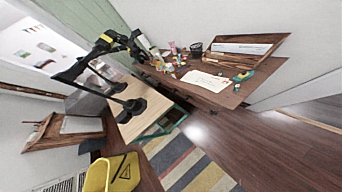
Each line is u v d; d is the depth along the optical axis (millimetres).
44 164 900
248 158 703
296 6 231
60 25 1183
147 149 1073
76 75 295
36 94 1477
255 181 626
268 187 591
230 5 306
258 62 306
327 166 551
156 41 834
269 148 689
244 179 650
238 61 377
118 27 862
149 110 558
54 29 1169
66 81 291
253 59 328
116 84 827
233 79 351
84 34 759
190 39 555
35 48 3098
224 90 359
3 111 1080
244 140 774
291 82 412
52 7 593
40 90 1474
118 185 723
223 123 915
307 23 244
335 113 660
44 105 1486
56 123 1135
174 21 507
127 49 699
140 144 1150
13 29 2649
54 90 1595
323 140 612
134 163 968
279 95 502
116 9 764
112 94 880
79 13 673
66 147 1145
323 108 699
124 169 841
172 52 753
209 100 366
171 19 508
